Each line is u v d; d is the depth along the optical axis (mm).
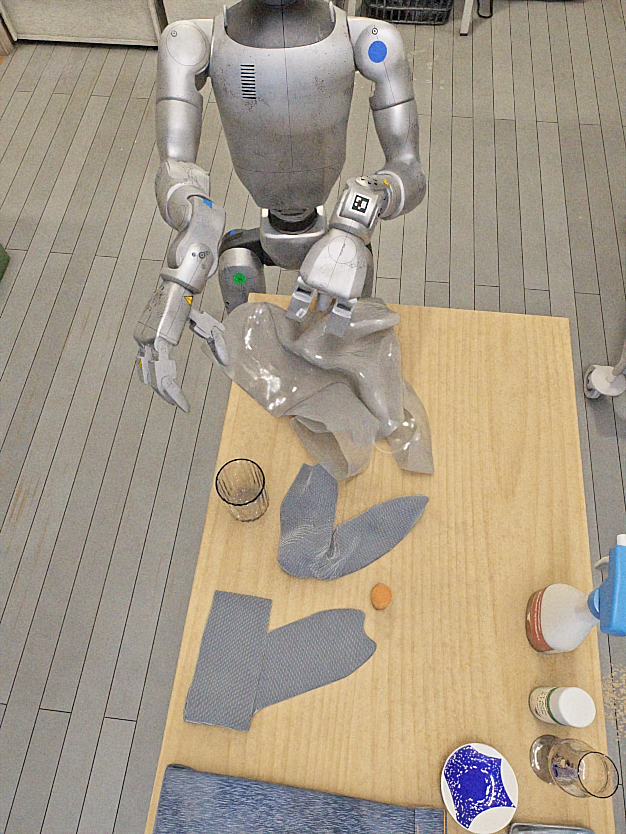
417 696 730
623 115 2324
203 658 749
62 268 2049
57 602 1562
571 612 641
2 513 1671
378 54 793
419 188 874
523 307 1939
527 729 712
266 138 871
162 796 664
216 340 754
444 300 1958
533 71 2449
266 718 723
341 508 835
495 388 913
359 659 747
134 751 1409
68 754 1409
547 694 671
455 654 750
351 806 666
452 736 710
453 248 2052
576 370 1833
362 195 739
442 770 695
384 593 752
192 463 1725
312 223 1105
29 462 1737
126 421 1788
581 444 1726
